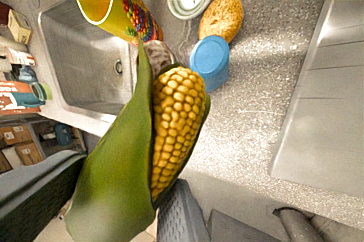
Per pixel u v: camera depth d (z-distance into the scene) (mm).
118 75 514
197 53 118
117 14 126
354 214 179
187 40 203
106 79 559
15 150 1607
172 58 134
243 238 1184
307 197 200
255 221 1261
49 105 567
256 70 174
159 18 211
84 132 2382
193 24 191
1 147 1573
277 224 1158
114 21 131
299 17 140
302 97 150
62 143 2137
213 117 227
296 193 205
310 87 144
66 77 474
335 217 191
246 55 174
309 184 179
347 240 757
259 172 222
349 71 127
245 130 209
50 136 1972
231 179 254
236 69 185
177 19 199
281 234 1175
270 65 166
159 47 150
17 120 1731
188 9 180
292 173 184
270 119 187
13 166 1618
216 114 222
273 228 1192
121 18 132
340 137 147
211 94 214
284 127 174
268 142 199
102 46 502
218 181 1305
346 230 771
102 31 431
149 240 2476
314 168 169
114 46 474
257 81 178
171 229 51
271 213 1148
